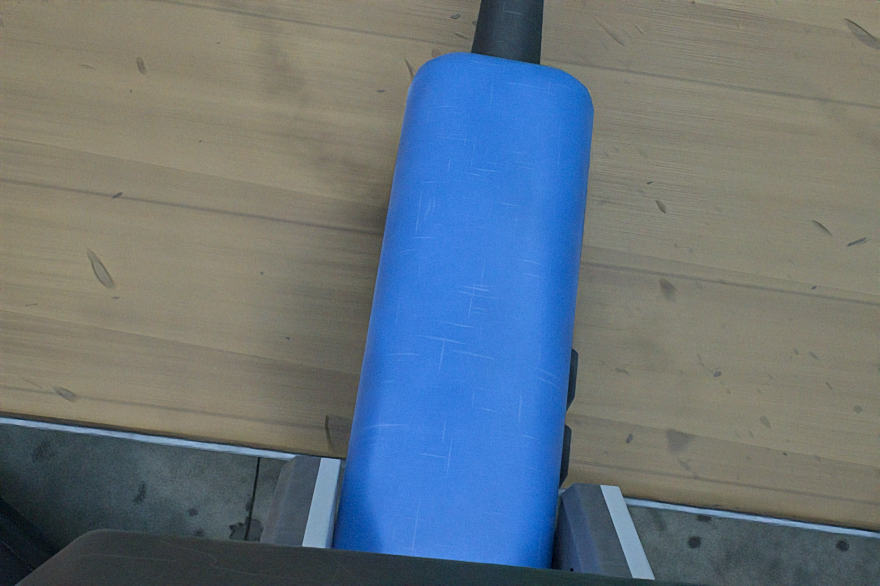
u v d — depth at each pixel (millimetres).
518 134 252
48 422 306
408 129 256
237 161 307
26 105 305
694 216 313
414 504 220
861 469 312
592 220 312
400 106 310
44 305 303
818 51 317
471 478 223
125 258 305
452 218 243
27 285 303
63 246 304
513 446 227
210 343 305
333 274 307
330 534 219
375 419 229
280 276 306
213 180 307
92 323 303
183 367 304
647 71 314
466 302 236
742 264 313
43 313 303
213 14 309
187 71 308
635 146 313
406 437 225
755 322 313
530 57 270
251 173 307
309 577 163
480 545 219
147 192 306
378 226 308
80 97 306
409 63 311
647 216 312
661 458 310
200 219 306
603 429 309
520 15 273
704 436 310
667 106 314
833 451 312
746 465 311
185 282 305
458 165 248
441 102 254
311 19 310
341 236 308
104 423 303
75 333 303
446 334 234
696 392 311
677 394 311
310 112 309
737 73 316
